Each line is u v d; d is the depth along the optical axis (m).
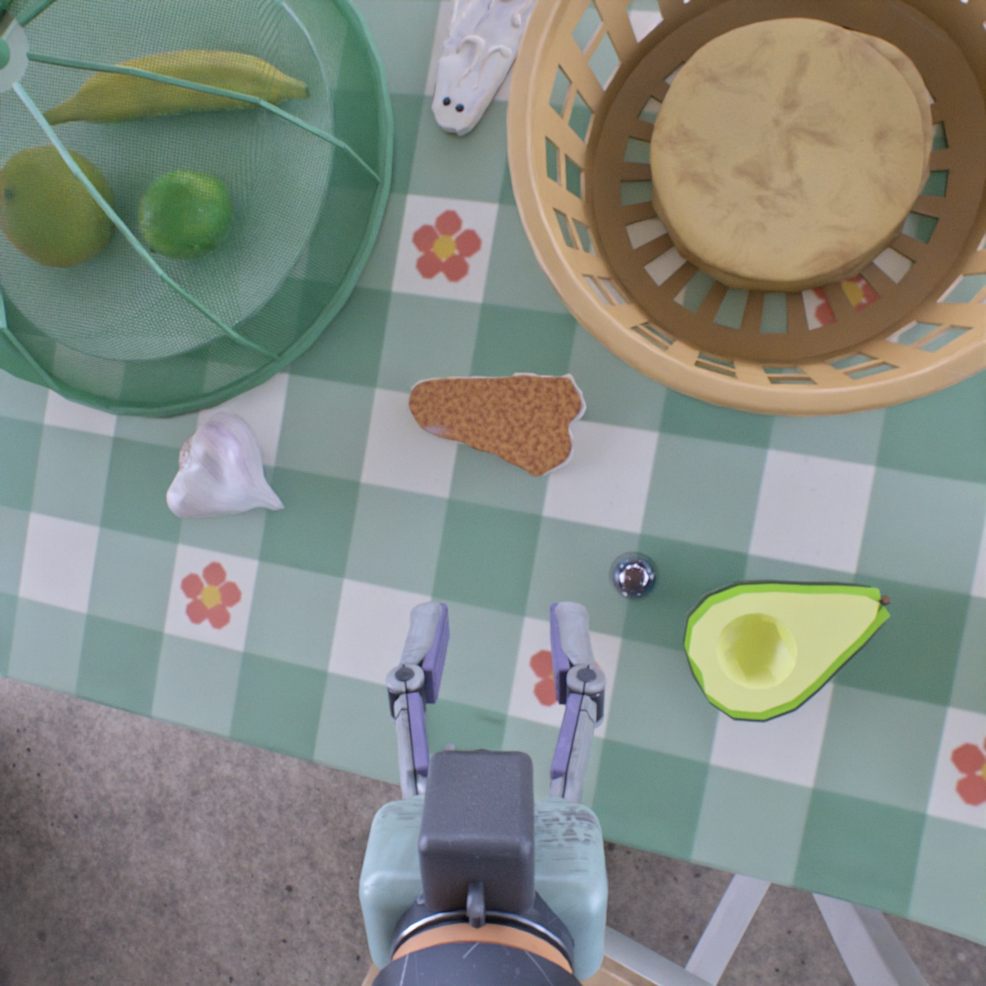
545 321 0.445
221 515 0.488
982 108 0.391
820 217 0.381
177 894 1.330
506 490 0.450
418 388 0.448
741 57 0.388
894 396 0.329
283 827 1.288
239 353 0.485
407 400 0.462
